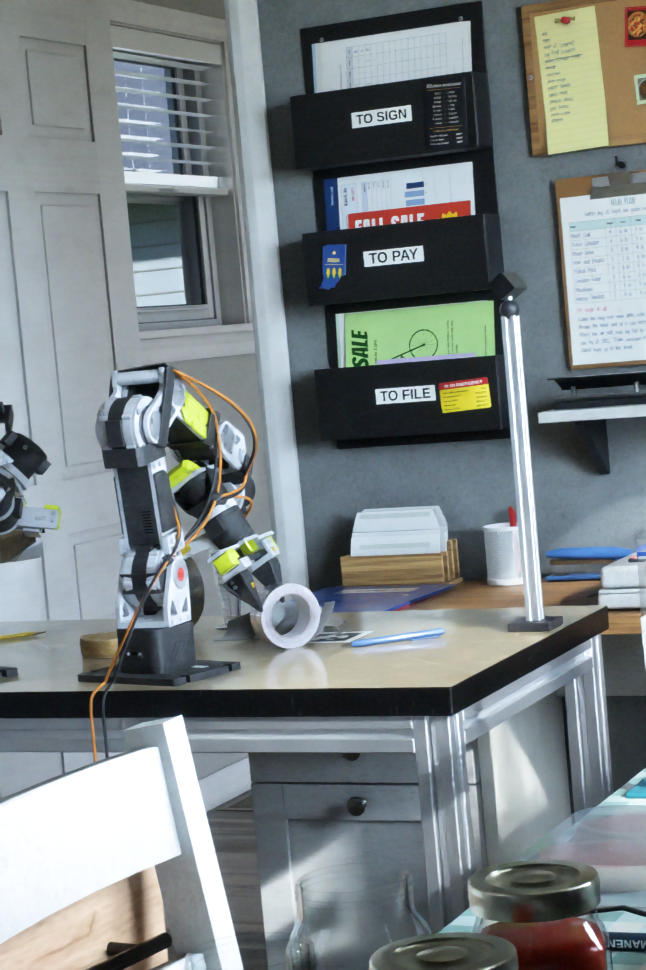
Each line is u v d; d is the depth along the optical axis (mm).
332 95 3631
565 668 2938
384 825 3329
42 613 4645
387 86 3587
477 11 3583
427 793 2535
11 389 4573
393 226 3608
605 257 3525
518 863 1213
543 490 3623
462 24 3594
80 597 4773
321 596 3557
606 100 3496
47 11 4762
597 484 3582
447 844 2531
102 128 4943
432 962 1048
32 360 4645
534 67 3541
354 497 3771
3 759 4484
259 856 3419
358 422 3671
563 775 3618
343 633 3014
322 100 3639
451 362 3589
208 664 2775
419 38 3626
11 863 1401
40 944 1507
